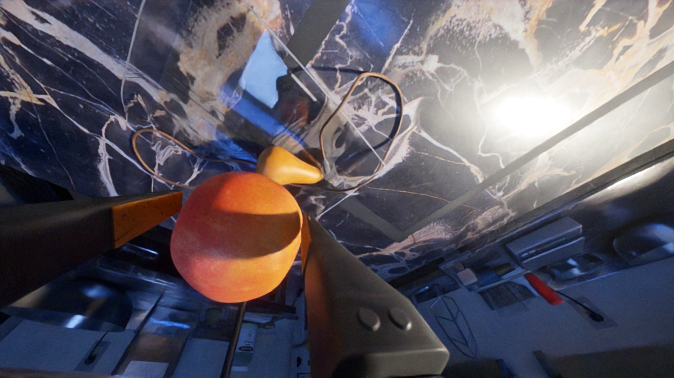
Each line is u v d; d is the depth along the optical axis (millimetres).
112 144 262
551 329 657
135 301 782
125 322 598
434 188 360
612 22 181
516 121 266
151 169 298
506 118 263
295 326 1336
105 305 537
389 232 454
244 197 80
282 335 1304
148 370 557
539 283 395
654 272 532
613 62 209
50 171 287
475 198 387
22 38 167
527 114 259
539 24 184
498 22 184
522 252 489
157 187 326
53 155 266
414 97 241
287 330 1356
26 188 776
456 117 261
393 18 183
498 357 737
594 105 249
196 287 73
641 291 536
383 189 355
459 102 246
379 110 253
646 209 463
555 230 448
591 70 216
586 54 203
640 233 473
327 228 428
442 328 887
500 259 625
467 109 253
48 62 184
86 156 272
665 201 440
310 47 199
